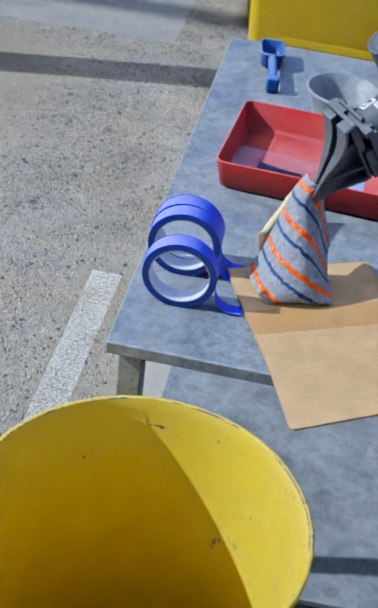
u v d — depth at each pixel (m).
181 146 2.977
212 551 1.402
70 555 1.437
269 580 1.302
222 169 1.617
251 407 1.917
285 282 1.398
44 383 2.166
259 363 1.327
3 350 2.232
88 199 2.718
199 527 1.392
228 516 1.344
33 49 3.374
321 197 1.386
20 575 1.387
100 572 1.481
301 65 2.021
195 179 1.654
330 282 1.470
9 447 1.220
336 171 1.364
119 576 1.492
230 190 1.639
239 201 1.617
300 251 1.390
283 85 1.945
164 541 1.435
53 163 2.838
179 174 1.661
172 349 1.331
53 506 1.355
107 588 1.508
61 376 2.188
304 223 1.384
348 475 1.808
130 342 1.334
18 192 2.711
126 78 3.274
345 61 2.058
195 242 1.350
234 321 1.388
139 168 2.862
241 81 1.940
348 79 1.891
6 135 2.930
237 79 1.945
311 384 1.302
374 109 1.329
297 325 1.386
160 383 2.203
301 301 1.410
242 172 1.610
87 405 1.274
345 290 1.459
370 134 1.297
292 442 1.857
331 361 1.334
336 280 1.475
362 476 1.809
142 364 1.367
